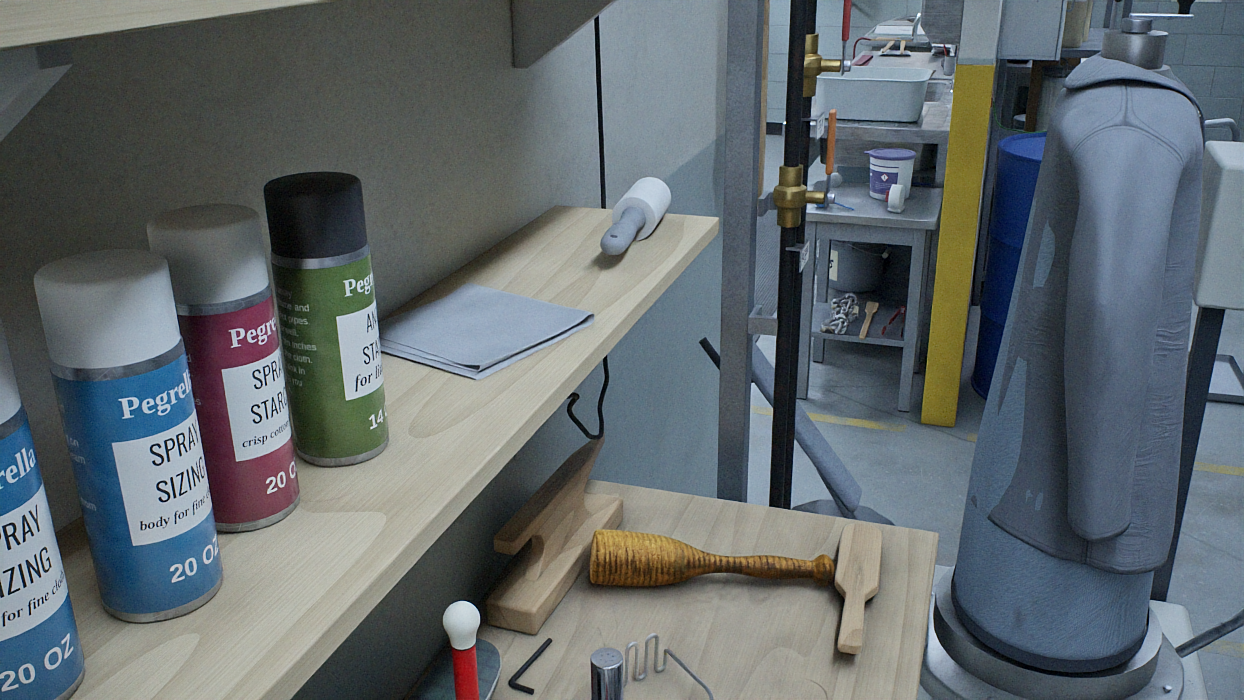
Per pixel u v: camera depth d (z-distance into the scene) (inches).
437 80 43.72
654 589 53.62
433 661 48.72
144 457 22.54
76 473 22.87
